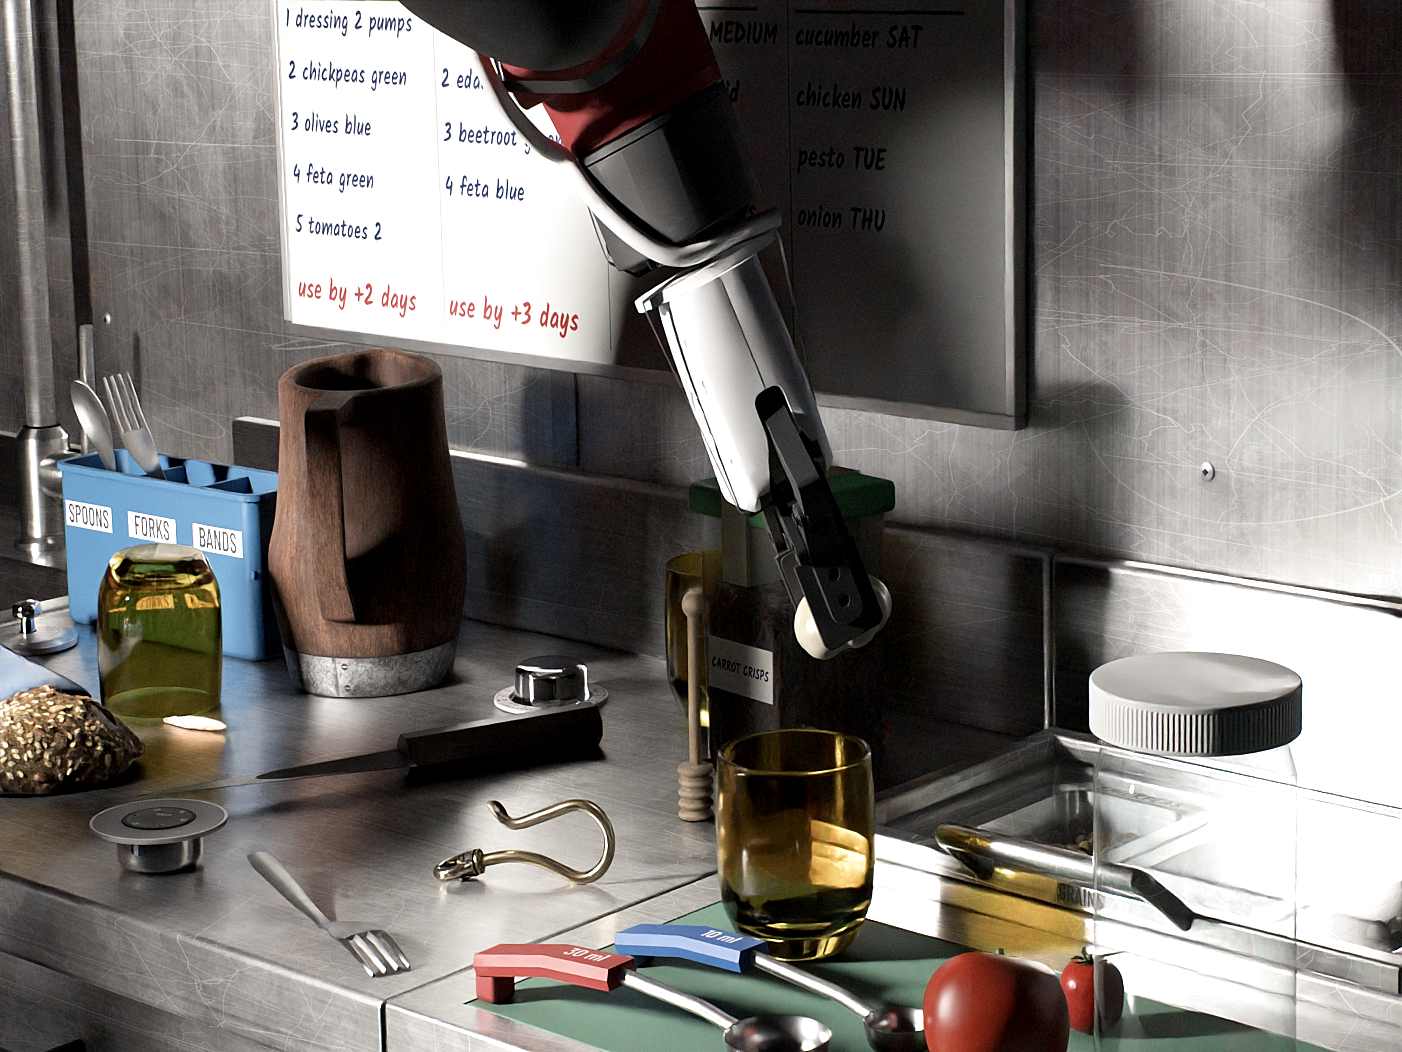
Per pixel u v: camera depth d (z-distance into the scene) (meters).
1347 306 1.722
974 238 1.877
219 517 2.119
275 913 1.621
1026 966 1.337
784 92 1.964
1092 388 1.846
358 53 2.233
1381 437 1.718
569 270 2.117
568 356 2.129
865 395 1.952
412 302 2.230
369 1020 1.502
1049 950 1.536
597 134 1.505
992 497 1.908
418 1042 1.479
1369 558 1.734
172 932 1.603
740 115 1.992
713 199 1.507
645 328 2.076
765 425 1.509
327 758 1.894
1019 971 1.333
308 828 1.760
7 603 2.465
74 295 2.522
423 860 1.698
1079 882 1.543
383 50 2.215
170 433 2.462
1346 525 1.741
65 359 2.543
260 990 1.557
